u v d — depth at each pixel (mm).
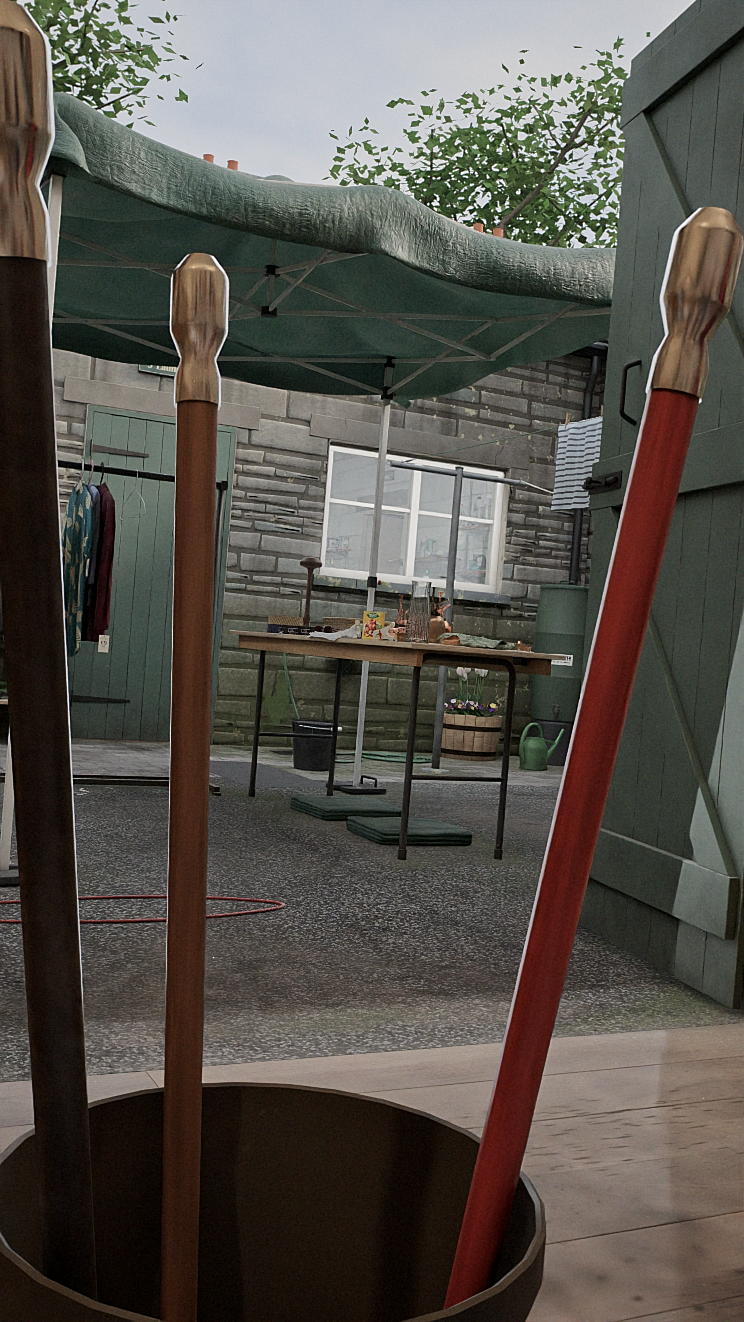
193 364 629
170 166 3443
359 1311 609
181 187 3449
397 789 6193
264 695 8006
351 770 6956
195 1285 584
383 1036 2243
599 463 3282
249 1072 2002
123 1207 589
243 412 7853
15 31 386
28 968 427
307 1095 625
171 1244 581
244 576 7914
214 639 7850
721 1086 2116
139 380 7564
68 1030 429
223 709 7891
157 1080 1934
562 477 5541
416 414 8395
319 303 5152
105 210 3896
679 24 3080
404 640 4113
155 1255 601
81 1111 435
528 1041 515
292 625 5430
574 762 519
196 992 596
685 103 3019
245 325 5411
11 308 397
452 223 3843
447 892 3637
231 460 7838
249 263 5050
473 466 8678
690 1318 1348
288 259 4956
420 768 7415
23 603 409
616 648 515
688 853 2750
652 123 3170
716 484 2706
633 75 3256
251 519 7922
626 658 516
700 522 2806
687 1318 1347
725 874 2562
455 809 5584
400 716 8446
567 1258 1462
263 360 5662
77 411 7409
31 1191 543
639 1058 2233
